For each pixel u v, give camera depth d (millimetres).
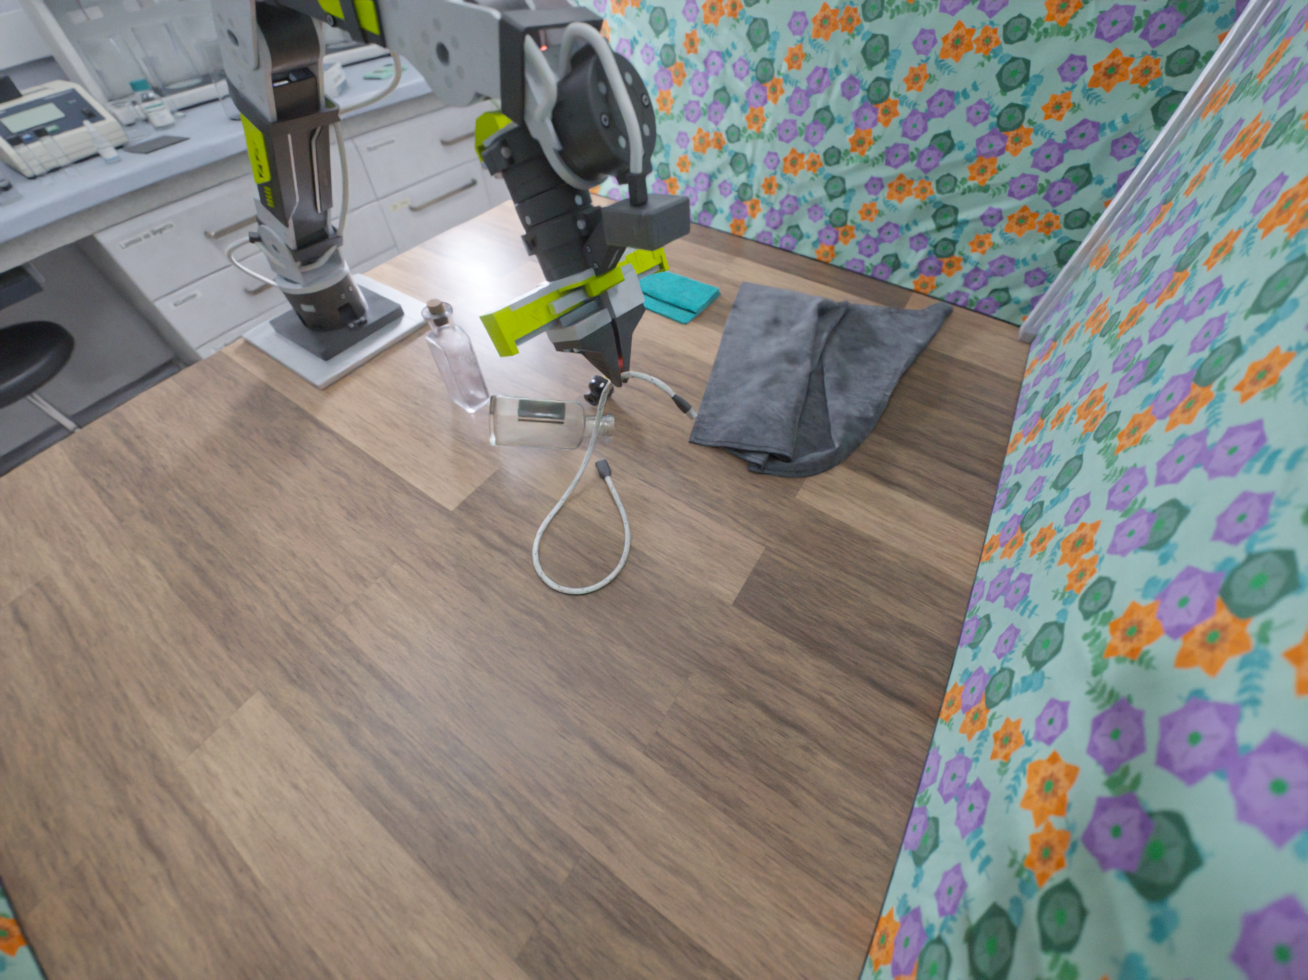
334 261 621
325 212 542
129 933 283
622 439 559
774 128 717
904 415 590
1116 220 552
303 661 398
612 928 297
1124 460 307
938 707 381
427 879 310
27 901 288
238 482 515
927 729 371
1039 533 372
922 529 487
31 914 284
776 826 332
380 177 1412
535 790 344
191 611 422
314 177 484
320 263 583
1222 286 288
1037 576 341
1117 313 433
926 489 519
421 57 271
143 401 596
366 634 413
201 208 1089
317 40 365
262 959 281
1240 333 251
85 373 1418
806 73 645
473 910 301
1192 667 183
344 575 448
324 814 331
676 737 367
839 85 634
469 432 564
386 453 543
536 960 286
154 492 505
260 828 324
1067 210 587
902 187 677
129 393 1649
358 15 270
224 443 551
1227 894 129
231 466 529
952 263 708
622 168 279
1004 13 498
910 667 401
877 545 475
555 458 540
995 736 289
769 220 822
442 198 1585
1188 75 450
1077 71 497
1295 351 206
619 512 496
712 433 562
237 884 304
